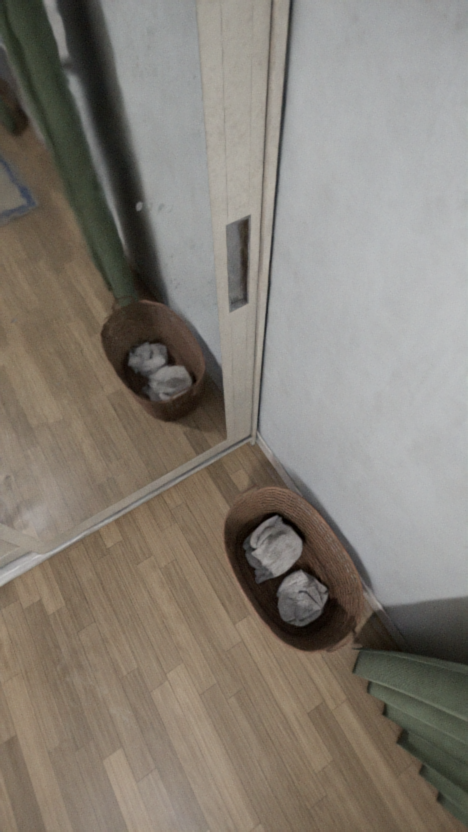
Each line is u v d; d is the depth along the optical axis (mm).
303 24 585
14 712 1457
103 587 1627
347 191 664
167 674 1499
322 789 1356
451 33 433
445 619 1111
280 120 721
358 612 1367
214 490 1789
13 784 1373
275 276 1003
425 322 655
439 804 1338
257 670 1500
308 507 1520
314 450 1339
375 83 533
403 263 636
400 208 592
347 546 1521
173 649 1532
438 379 692
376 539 1253
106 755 1402
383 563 1298
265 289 1023
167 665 1511
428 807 1335
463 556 887
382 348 780
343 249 740
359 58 536
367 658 1377
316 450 1324
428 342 670
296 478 1660
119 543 1699
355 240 702
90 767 1389
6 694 1480
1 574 1557
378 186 607
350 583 1461
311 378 1103
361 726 1426
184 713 1448
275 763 1386
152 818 1332
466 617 1006
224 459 1850
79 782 1373
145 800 1351
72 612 1590
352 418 1014
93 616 1583
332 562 1561
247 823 1323
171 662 1514
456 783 1008
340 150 636
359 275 737
